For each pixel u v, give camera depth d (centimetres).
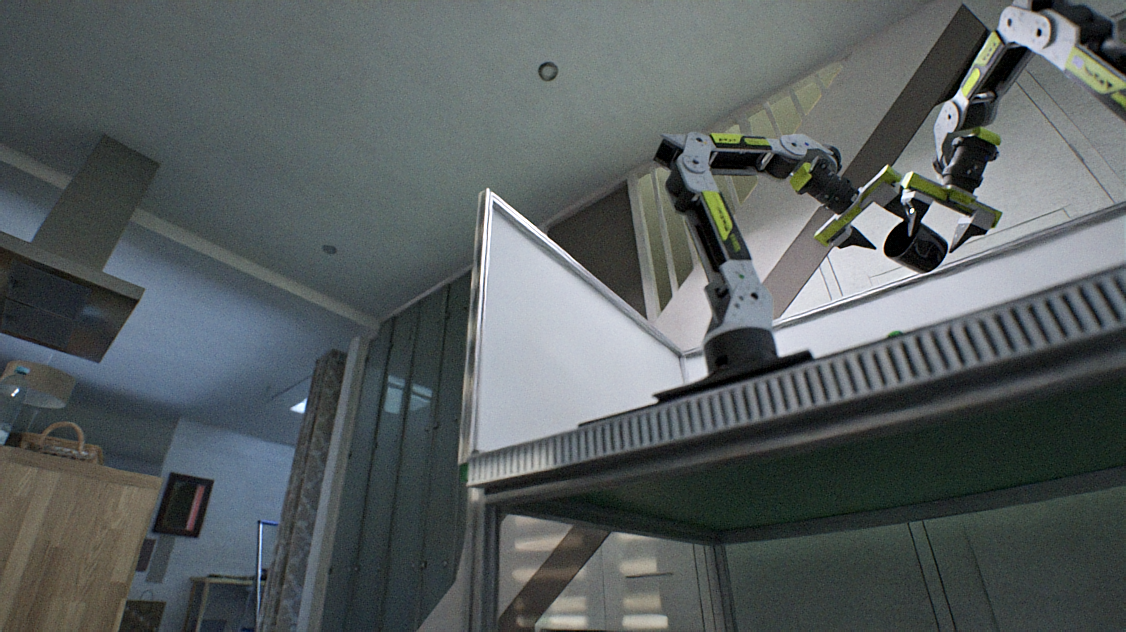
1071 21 52.4
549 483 64.7
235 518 571.7
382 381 335.1
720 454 51.7
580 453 58.6
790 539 139.3
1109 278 32.6
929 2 172.1
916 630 111.7
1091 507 98.2
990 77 72.4
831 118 183.7
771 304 64.2
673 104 216.0
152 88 198.7
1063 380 35.3
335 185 254.3
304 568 309.8
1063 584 96.5
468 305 300.5
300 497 328.4
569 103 215.2
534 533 201.4
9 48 175.2
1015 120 138.4
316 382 385.3
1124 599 88.3
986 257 125.0
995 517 110.0
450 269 321.5
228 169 241.3
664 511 103.7
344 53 191.3
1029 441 65.5
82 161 230.2
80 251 195.8
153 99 203.4
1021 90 139.9
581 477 61.9
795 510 110.2
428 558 239.4
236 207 265.4
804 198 178.9
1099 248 108.2
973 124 77.6
